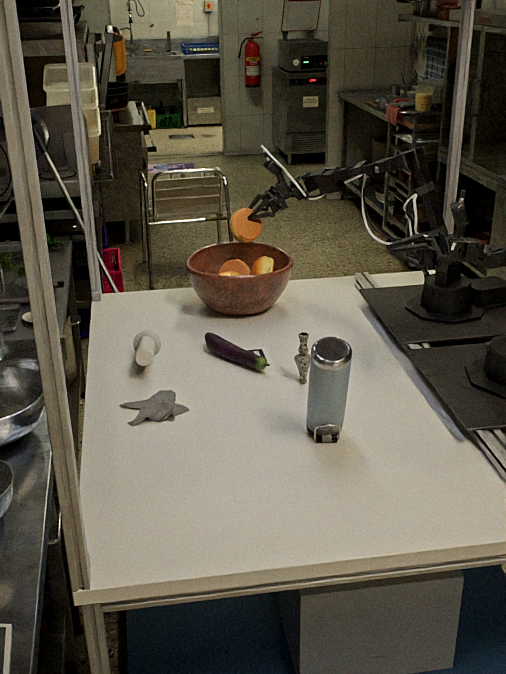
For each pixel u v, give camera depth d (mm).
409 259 1678
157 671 1958
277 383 1912
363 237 5799
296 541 1384
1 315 2656
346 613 1821
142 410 1791
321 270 5185
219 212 4912
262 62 8139
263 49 8088
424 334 2039
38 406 1691
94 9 7673
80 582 1284
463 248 1679
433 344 2091
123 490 1530
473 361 1875
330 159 6659
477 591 2186
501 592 2181
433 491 1507
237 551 1363
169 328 2218
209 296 2206
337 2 6147
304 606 1793
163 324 2243
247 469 1586
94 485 1546
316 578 1369
